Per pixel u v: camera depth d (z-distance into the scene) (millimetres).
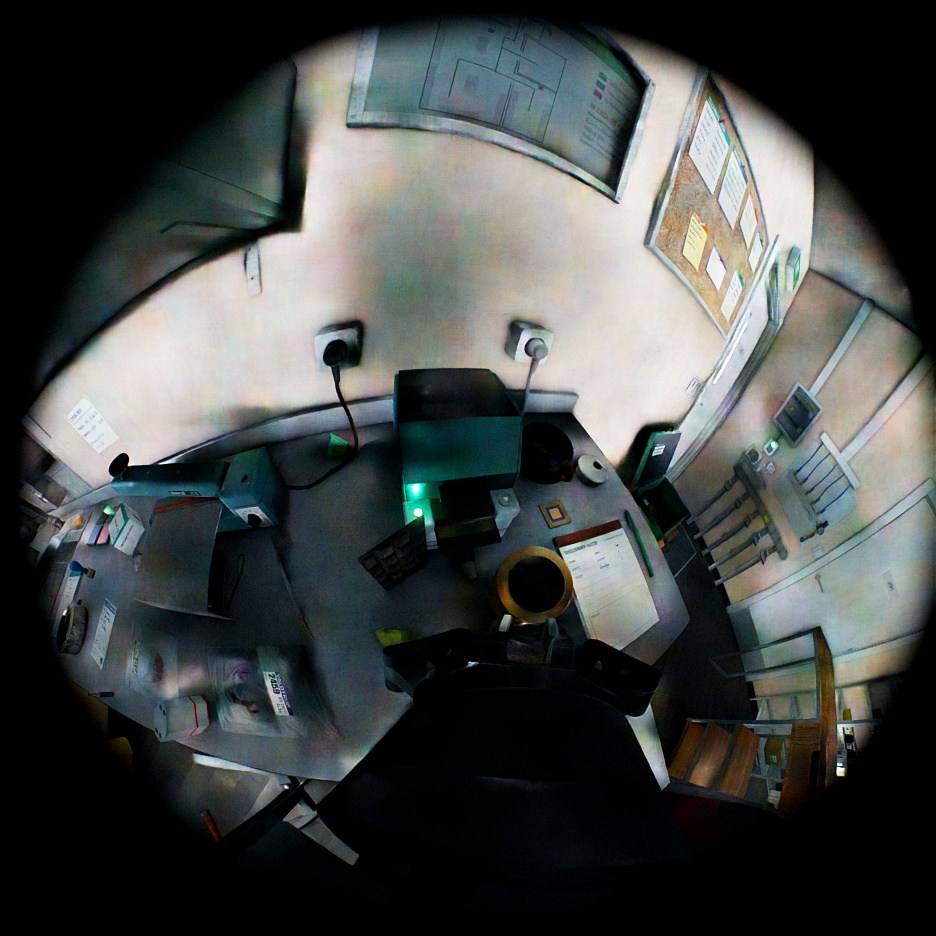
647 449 836
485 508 258
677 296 329
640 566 333
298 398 325
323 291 204
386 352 340
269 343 216
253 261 94
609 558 326
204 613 99
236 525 209
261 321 179
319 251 147
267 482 229
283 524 262
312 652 170
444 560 296
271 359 239
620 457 956
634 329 420
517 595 282
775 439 712
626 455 964
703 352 524
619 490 440
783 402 571
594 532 353
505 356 424
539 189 141
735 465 1102
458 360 403
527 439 379
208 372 164
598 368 508
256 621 159
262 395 275
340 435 394
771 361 570
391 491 344
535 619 221
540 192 146
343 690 152
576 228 207
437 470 227
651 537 378
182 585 88
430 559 293
